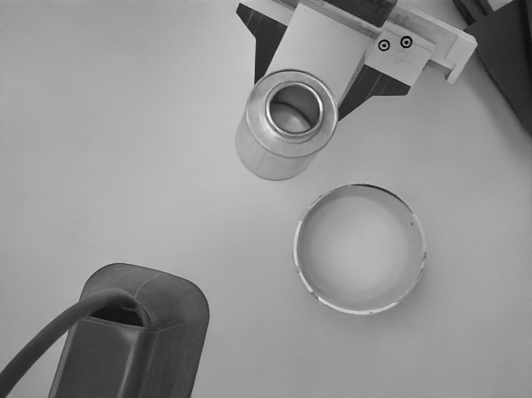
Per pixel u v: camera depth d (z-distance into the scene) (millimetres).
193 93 736
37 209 728
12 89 737
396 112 734
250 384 714
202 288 721
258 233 725
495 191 727
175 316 657
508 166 729
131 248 725
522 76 709
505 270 722
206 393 714
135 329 602
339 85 736
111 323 607
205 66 738
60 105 736
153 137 733
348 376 714
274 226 726
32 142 733
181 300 676
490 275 721
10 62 739
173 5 743
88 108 735
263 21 554
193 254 724
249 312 719
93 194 729
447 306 719
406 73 554
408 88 561
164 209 727
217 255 724
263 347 717
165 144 732
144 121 734
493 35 712
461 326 718
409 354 716
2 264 724
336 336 717
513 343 716
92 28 742
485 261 722
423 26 550
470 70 737
